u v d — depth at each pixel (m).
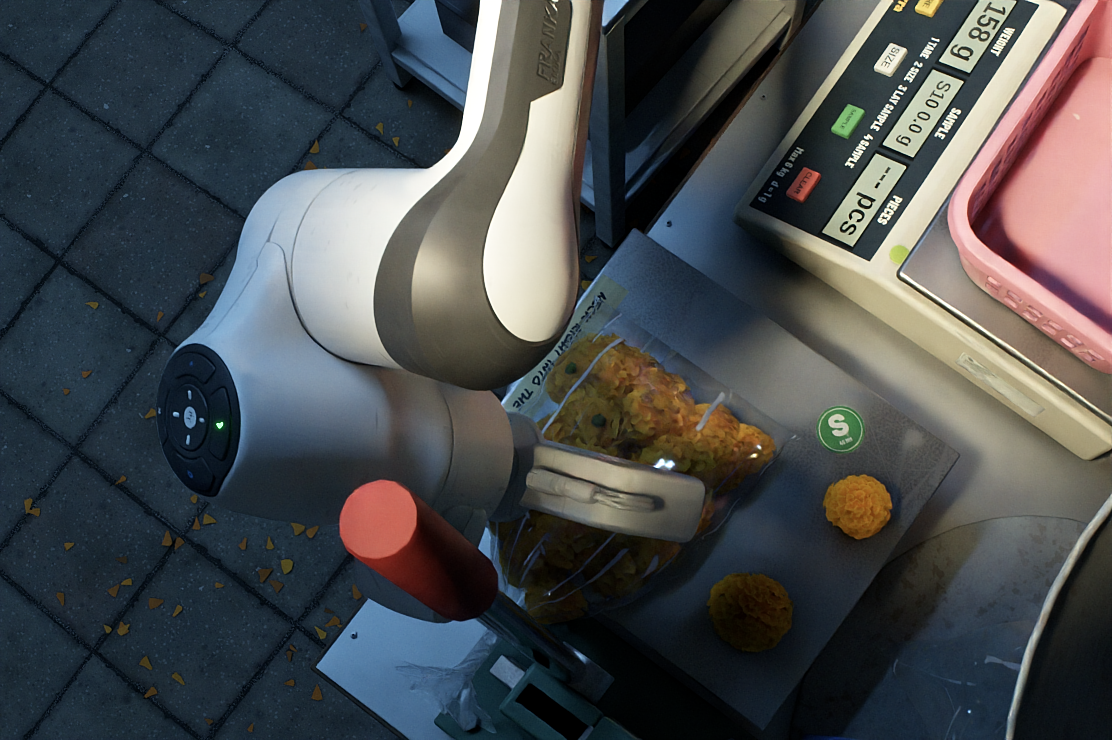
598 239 1.930
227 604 1.939
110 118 2.080
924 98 0.992
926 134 0.981
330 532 1.931
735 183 1.078
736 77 1.793
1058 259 0.919
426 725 1.055
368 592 0.799
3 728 1.965
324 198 0.676
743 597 0.907
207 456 0.666
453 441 0.730
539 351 0.643
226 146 2.041
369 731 1.882
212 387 0.659
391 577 0.491
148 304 2.024
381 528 0.470
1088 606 0.506
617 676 1.026
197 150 2.048
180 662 1.938
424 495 0.729
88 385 2.020
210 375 0.660
